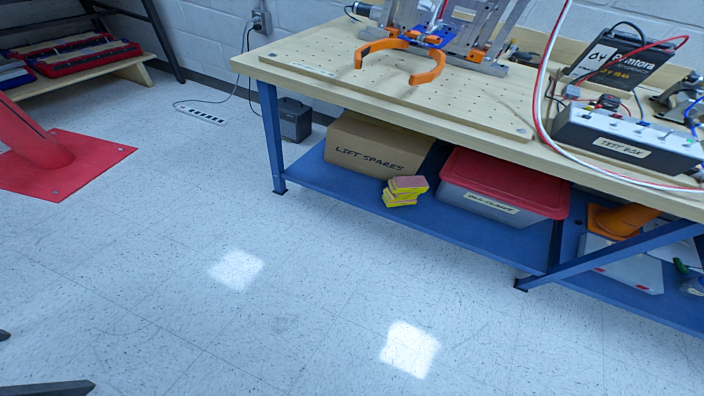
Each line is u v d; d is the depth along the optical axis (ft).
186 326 3.228
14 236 3.687
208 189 4.581
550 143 2.152
